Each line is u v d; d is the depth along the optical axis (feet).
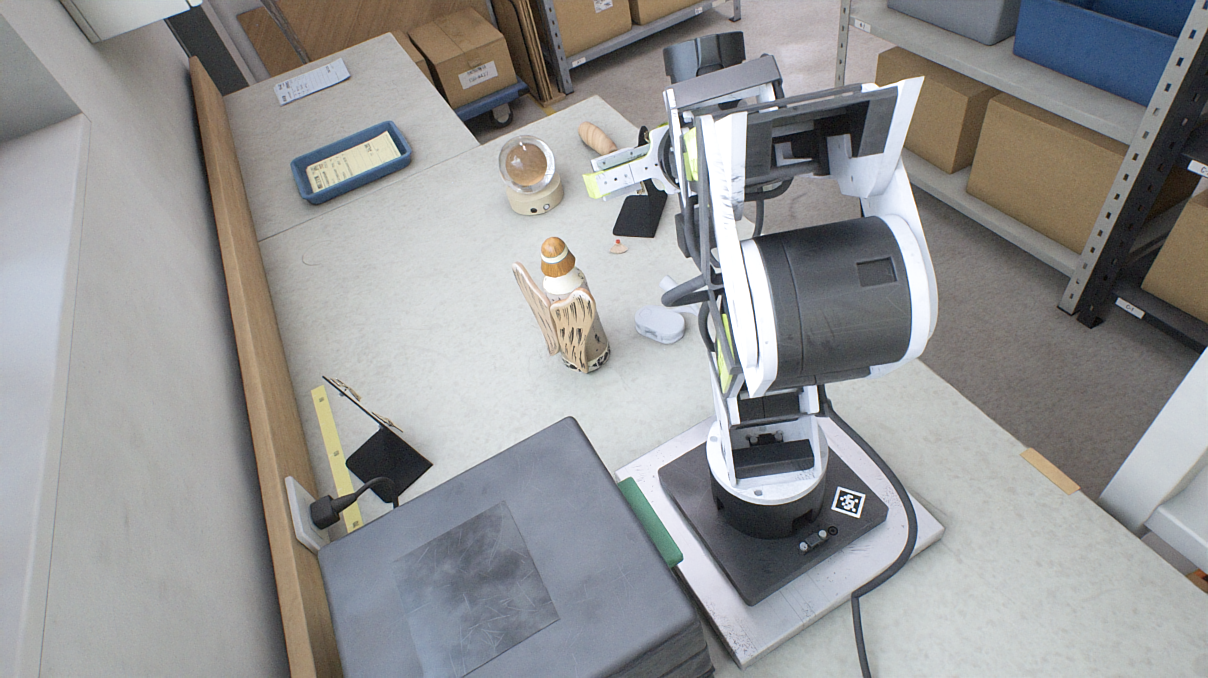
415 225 3.322
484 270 2.997
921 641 1.713
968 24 5.562
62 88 2.263
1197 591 1.677
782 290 0.783
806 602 1.768
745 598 1.766
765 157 0.781
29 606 1.053
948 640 1.703
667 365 2.451
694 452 2.068
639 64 9.854
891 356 0.817
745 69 1.541
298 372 2.784
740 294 0.811
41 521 1.167
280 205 3.678
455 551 1.582
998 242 6.302
